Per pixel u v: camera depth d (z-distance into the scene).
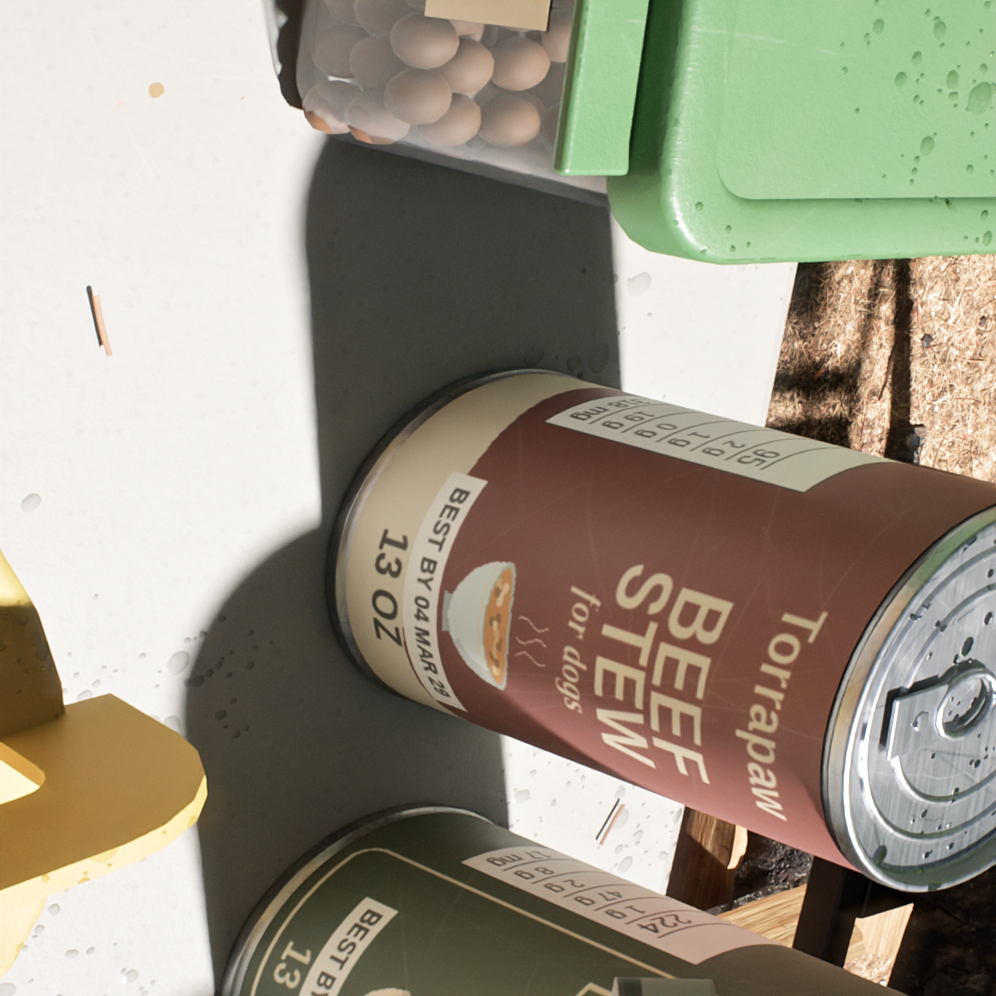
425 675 0.419
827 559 0.363
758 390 0.495
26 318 0.364
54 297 0.367
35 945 0.404
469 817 0.462
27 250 0.360
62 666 0.390
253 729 0.425
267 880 0.439
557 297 0.445
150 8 0.362
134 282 0.376
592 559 0.387
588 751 0.399
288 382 0.406
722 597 0.369
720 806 0.383
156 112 0.369
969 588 0.368
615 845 0.510
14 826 0.324
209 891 0.430
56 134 0.357
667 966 0.399
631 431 0.406
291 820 0.439
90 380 0.376
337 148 0.397
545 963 0.405
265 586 0.416
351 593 0.422
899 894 1.145
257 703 0.424
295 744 0.433
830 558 0.363
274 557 0.416
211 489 0.401
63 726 0.356
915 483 0.377
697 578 0.373
